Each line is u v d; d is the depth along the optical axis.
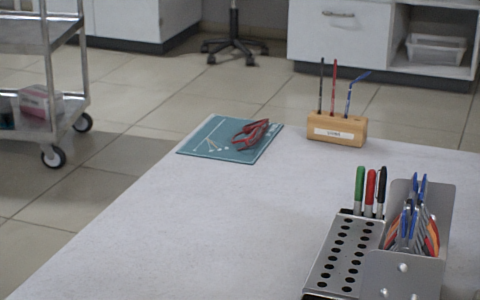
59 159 3.016
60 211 2.741
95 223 1.157
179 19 4.502
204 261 1.064
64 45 4.577
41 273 1.034
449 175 1.314
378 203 1.007
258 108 3.669
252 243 1.108
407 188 0.978
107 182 2.951
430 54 3.939
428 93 3.876
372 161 1.362
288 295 0.992
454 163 1.358
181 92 3.860
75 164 3.093
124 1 4.282
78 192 2.874
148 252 1.084
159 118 3.544
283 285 1.013
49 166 3.036
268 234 1.131
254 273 1.038
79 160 3.128
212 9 4.802
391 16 3.805
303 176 1.306
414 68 3.892
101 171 3.037
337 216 1.019
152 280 1.021
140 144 3.277
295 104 3.720
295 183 1.282
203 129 1.481
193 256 1.075
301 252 1.087
